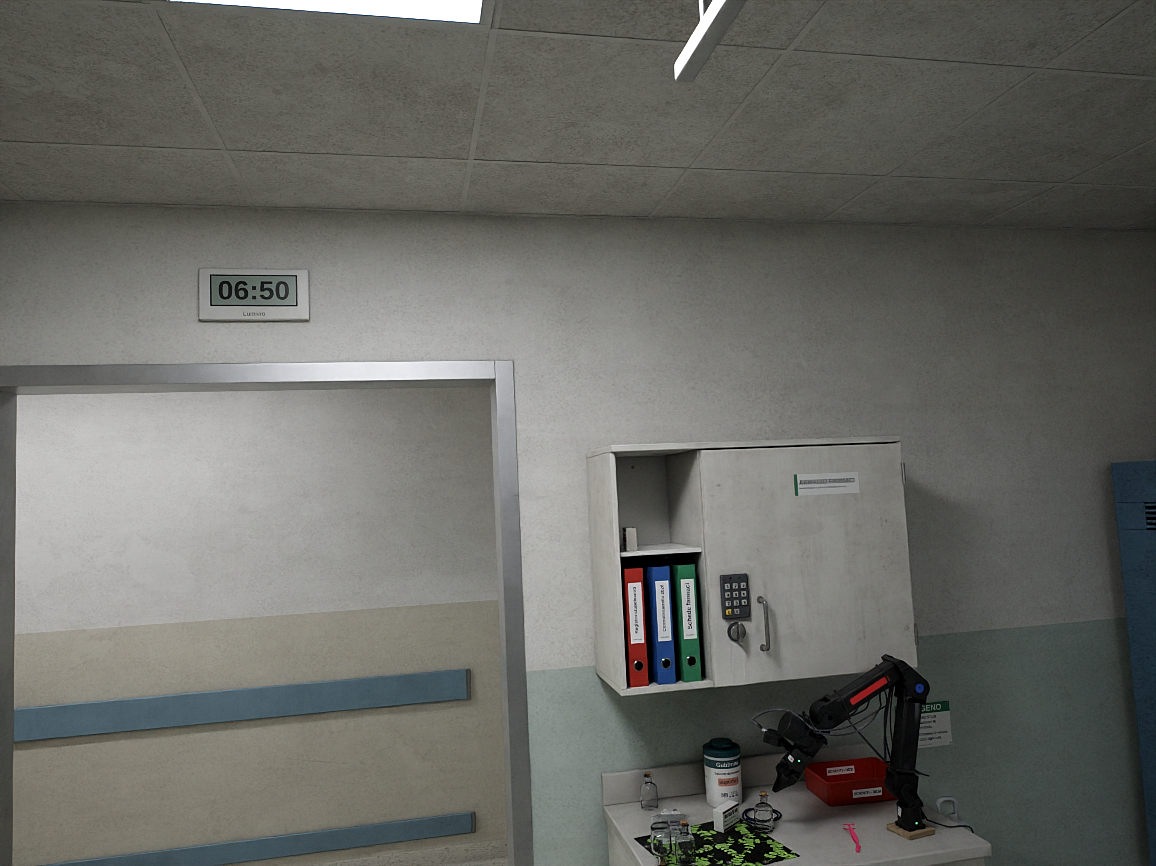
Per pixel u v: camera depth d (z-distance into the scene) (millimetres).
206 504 4034
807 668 2273
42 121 1824
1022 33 1652
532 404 2520
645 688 2198
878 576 2342
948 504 2780
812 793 2457
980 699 2739
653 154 2155
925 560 2744
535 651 2454
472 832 4135
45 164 2043
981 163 2321
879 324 2788
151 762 3883
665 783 2476
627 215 2613
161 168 2099
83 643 3869
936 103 1940
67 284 2283
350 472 4186
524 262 2555
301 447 4149
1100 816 2791
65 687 3838
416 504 4239
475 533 4287
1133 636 2783
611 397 2573
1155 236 3056
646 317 2620
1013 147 2219
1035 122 2069
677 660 2283
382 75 1697
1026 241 2938
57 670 3837
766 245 2729
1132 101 1977
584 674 2478
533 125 1956
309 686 4034
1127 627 2805
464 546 4269
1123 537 2810
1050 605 2825
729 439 2640
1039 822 2743
